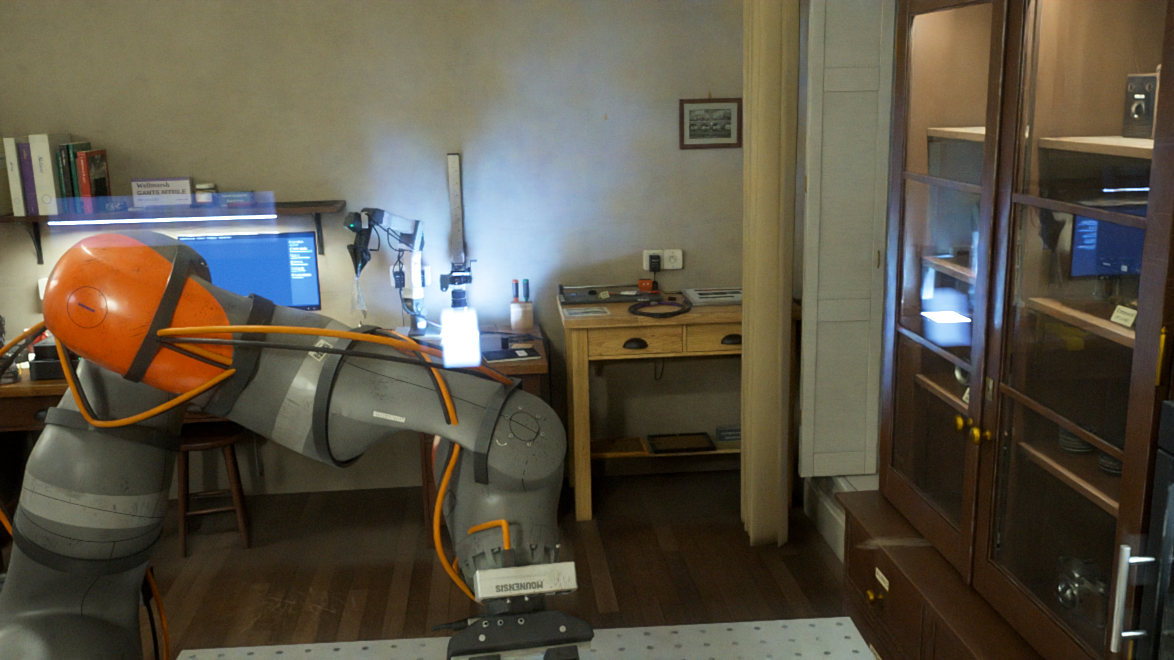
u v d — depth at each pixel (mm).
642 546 4197
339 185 4559
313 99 4471
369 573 4014
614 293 4632
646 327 4310
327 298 4662
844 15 3617
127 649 1109
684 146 4638
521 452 1022
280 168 4521
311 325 1051
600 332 4297
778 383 3882
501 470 1014
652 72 4576
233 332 914
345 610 3730
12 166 4176
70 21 4317
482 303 4730
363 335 894
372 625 3622
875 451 3972
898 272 2359
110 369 999
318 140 4510
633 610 3686
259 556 4182
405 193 4592
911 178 2261
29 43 4321
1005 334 1879
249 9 4369
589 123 4599
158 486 1076
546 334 4789
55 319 974
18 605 1095
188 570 4072
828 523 4166
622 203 4689
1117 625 1340
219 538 4363
